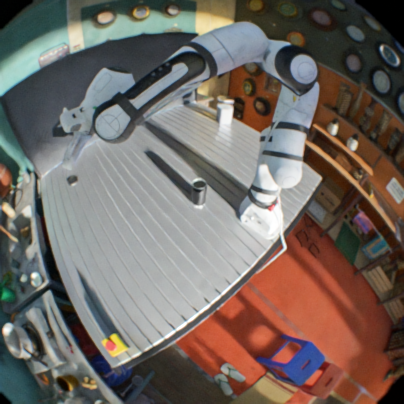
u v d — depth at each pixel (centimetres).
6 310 44.1
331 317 111.8
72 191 86.7
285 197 86.5
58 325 50.6
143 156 101.5
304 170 99.7
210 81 189.8
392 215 85.1
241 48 22.2
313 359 64.4
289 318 119.0
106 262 65.6
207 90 199.4
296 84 24.7
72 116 31.6
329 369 55.0
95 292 57.9
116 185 88.6
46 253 121.4
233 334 115.3
